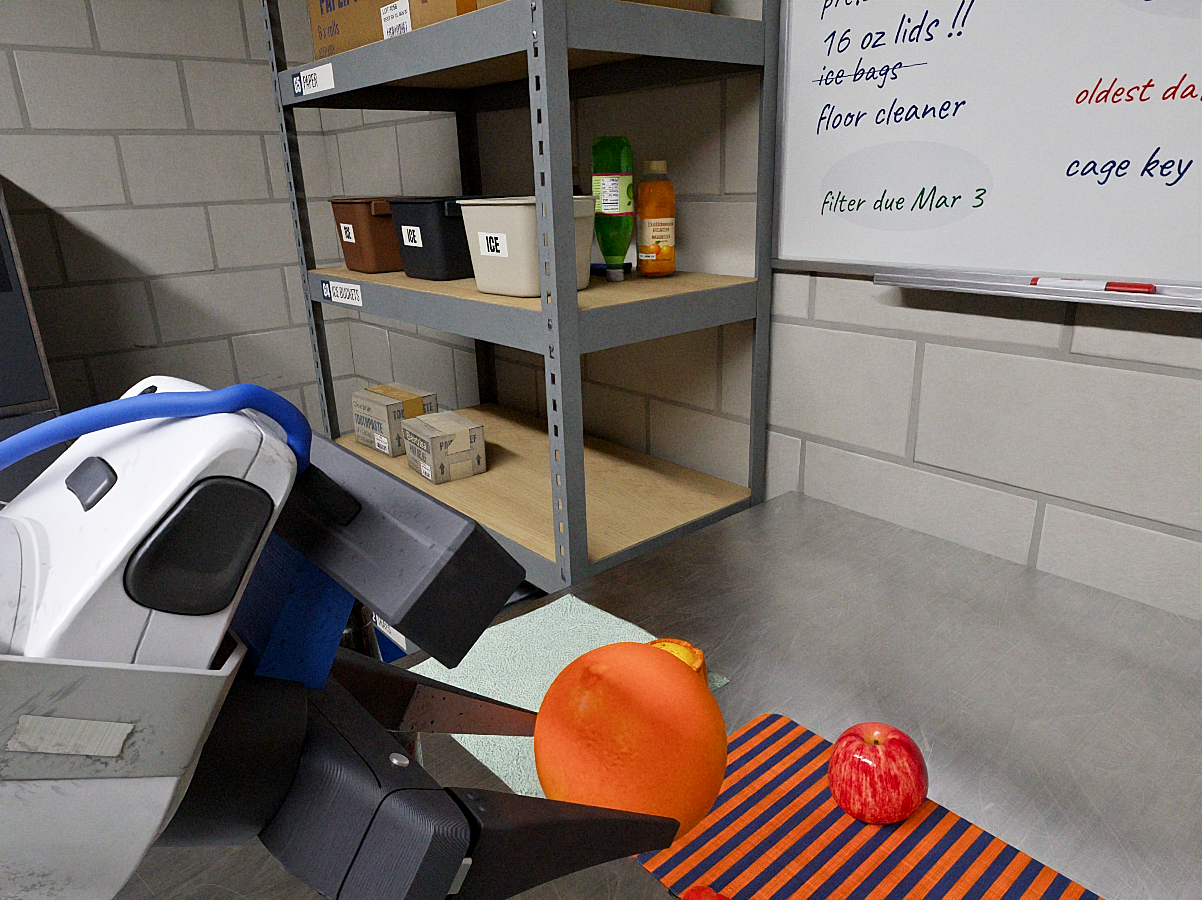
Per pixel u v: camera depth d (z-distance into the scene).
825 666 0.929
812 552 1.206
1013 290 1.026
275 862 0.686
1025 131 1.017
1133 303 0.929
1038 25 0.979
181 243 2.397
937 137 1.102
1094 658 0.928
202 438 0.174
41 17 2.071
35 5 2.057
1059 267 1.024
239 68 2.393
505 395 2.127
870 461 1.321
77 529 0.173
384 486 0.209
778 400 1.438
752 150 1.354
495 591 0.195
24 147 2.108
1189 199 0.906
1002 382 1.127
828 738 0.812
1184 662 0.915
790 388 1.411
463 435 1.584
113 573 0.162
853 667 0.926
